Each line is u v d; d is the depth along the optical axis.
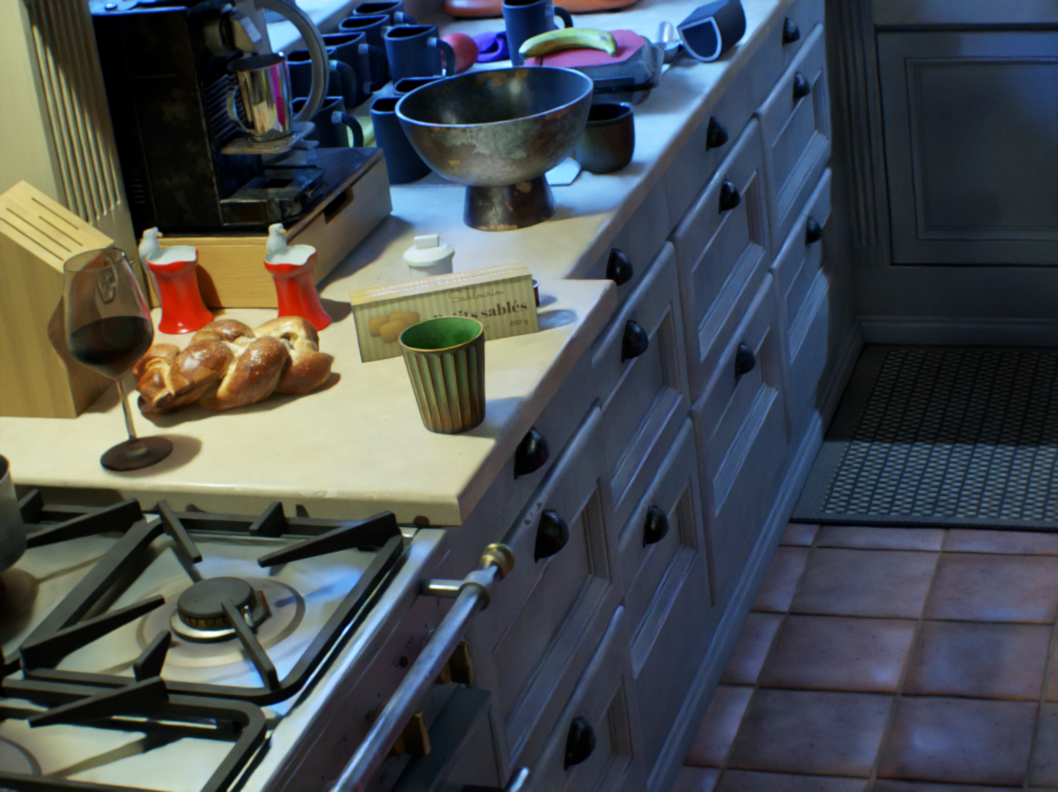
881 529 3.697
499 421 2.159
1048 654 3.265
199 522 2.081
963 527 3.656
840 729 3.154
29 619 1.986
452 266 2.473
